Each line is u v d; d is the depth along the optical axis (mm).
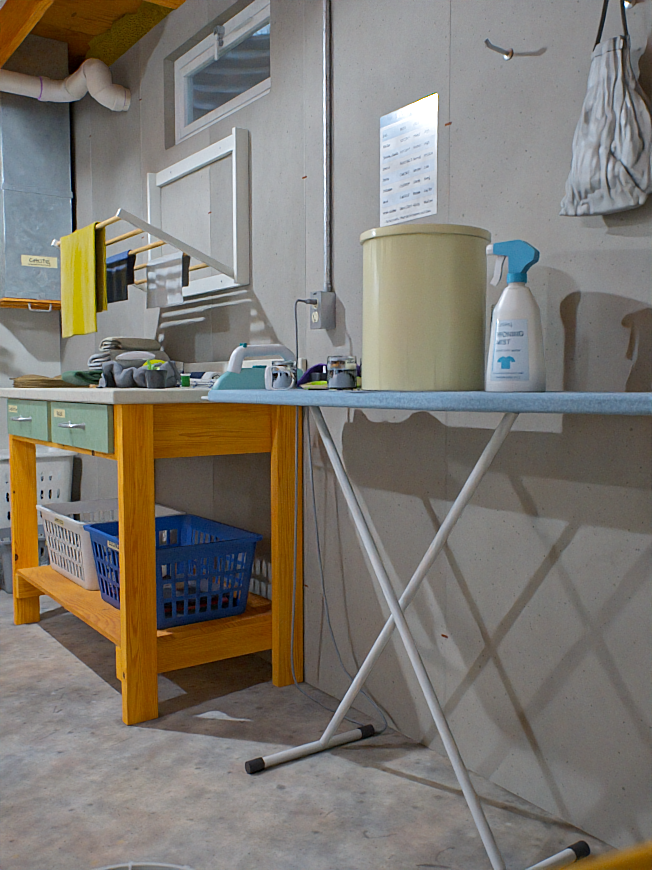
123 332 3639
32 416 2769
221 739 2120
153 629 2233
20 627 3096
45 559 3645
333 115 2295
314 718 2251
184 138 3169
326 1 2274
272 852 1610
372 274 1585
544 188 1703
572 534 1679
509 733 1842
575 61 1628
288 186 2498
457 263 1532
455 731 1986
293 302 2500
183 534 2870
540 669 1762
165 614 2419
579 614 1672
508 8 1763
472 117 1862
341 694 2373
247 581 2486
